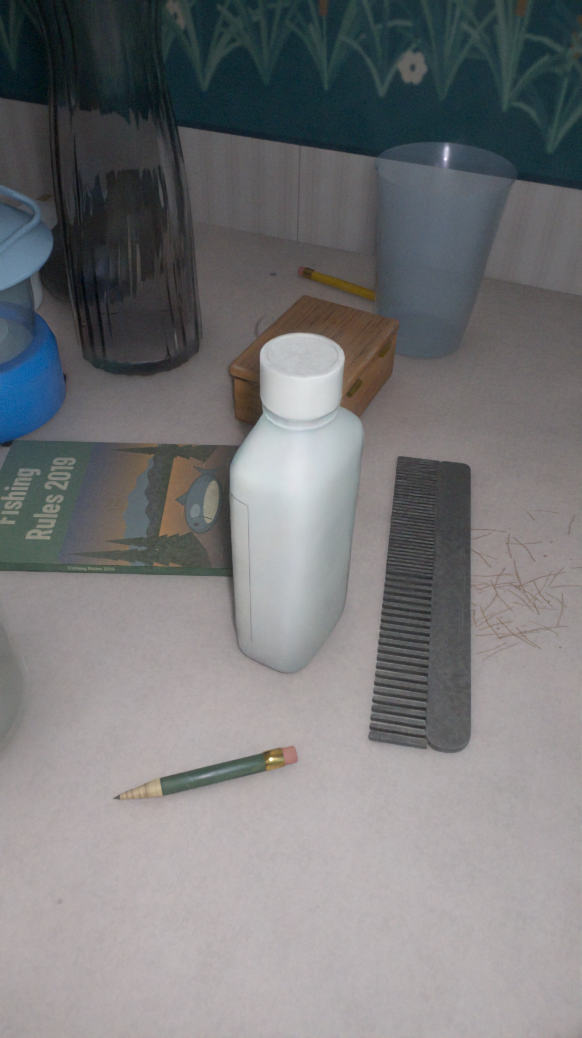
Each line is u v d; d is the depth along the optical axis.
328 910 0.257
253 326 0.522
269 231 0.716
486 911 0.257
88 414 0.449
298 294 0.554
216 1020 0.234
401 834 0.275
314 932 0.252
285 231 0.710
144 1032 0.231
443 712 0.306
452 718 0.305
